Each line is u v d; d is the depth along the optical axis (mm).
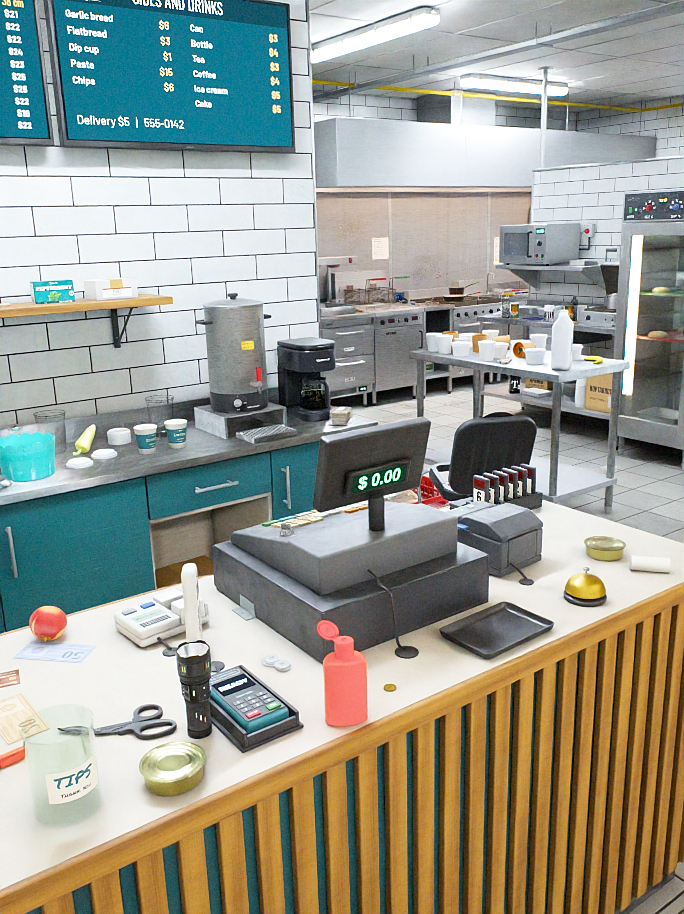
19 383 3045
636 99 8915
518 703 1529
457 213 8993
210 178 3315
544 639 1529
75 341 3133
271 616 1592
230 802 1144
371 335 7669
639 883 1946
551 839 1705
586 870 1814
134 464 2850
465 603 1646
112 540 2807
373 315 7617
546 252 6597
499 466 2832
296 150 3511
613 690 1705
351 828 1355
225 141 3234
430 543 1631
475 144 7516
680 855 2059
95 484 2719
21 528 2618
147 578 2914
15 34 2730
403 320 7865
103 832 1070
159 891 1134
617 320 5769
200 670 1225
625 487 5318
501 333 8662
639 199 5460
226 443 3094
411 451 1606
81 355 3157
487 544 1799
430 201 8741
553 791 1675
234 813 1152
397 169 7068
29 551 2648
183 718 1316
